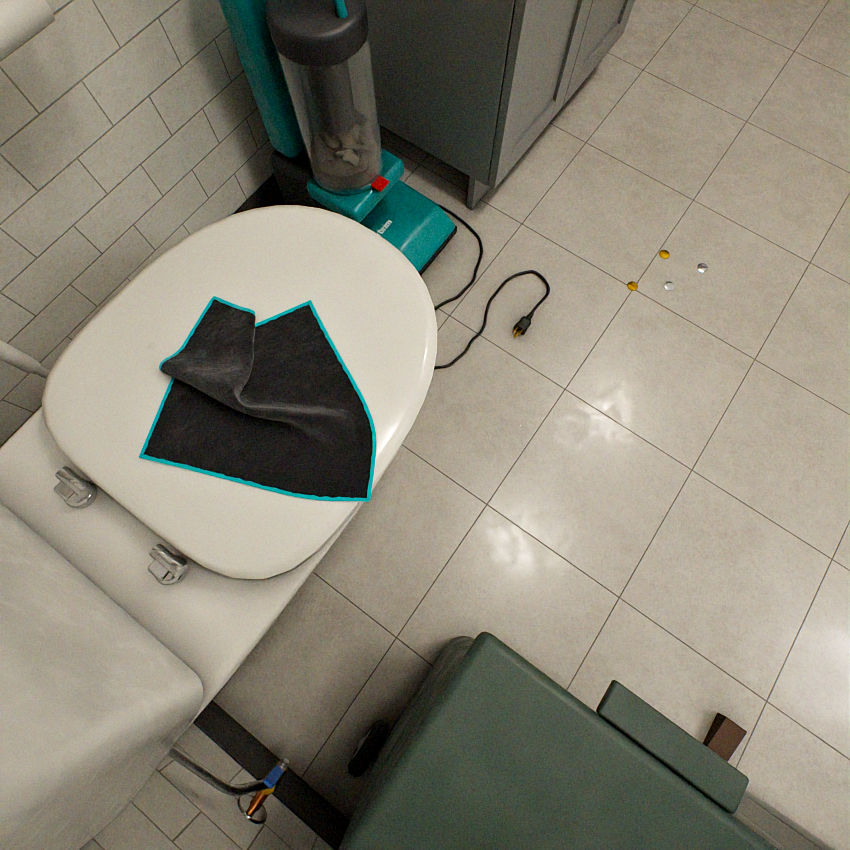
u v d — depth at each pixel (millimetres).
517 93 918
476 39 847
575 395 1082
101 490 607
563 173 1256
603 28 1135
